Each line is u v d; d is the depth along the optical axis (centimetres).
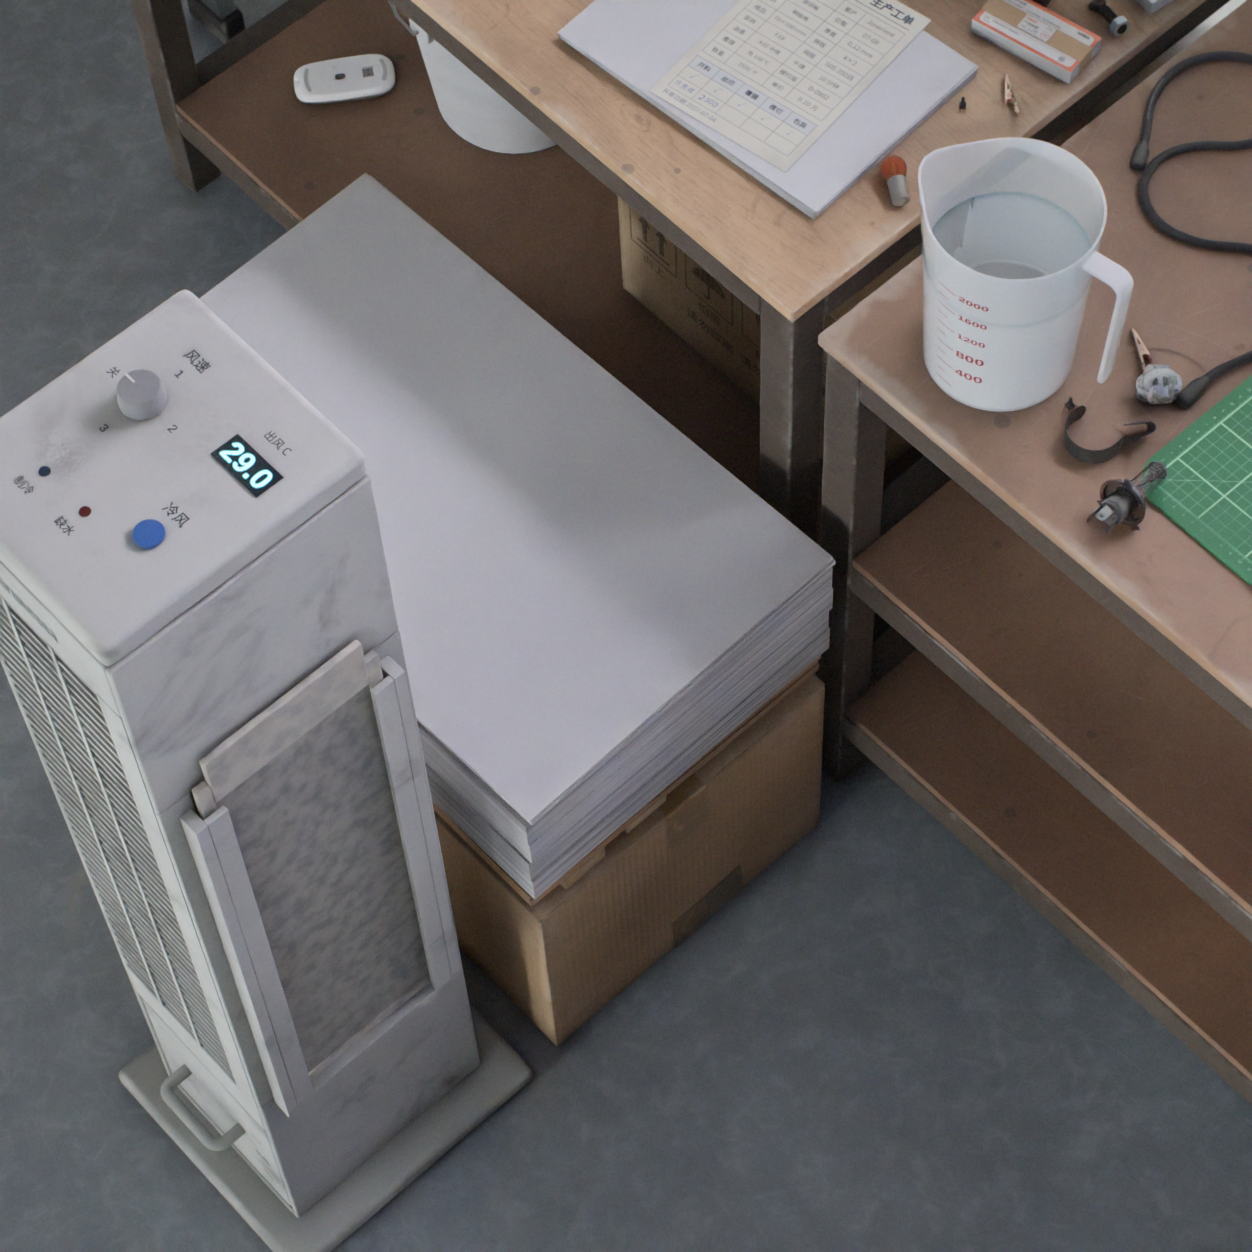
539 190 348.7
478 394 294.0
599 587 283.0
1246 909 272.8
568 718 276.4
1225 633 249.8
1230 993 298.2
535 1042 315.2
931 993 316.4
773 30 280.9
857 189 273.1
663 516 286.6
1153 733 280.6
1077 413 259.3
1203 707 281.7
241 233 367.1
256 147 353.0
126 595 213.7
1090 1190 305.7
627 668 278.7
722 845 310.0
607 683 278.0
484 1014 316.8
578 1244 304.6
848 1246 303.6
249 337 298.1
